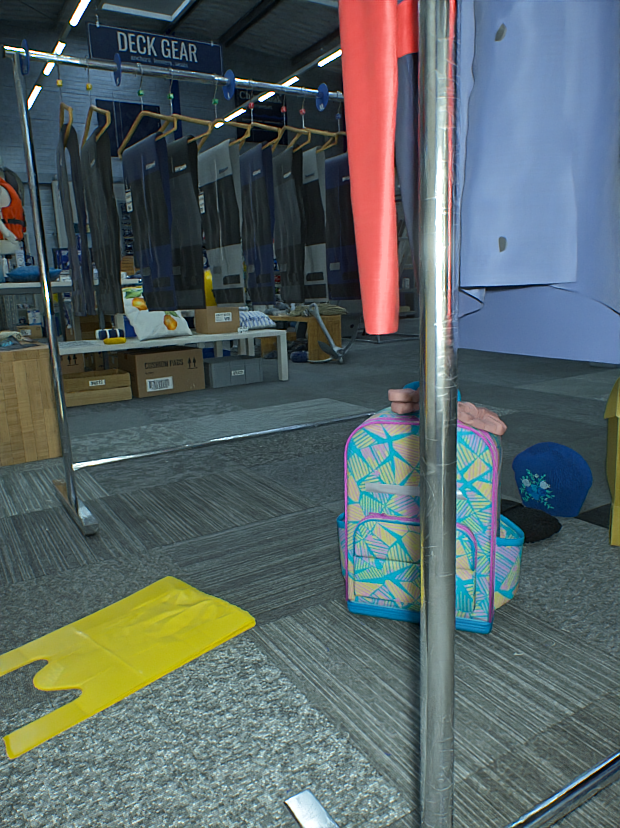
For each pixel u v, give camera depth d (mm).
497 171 454
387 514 1172
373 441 1163
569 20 431
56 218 13754
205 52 6948
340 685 1033
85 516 1749
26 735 943
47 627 1253
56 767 881
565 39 435
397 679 1043
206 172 2010
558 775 829
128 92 14372
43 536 1727
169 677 1074
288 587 1376
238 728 943
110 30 6413
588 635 1145
